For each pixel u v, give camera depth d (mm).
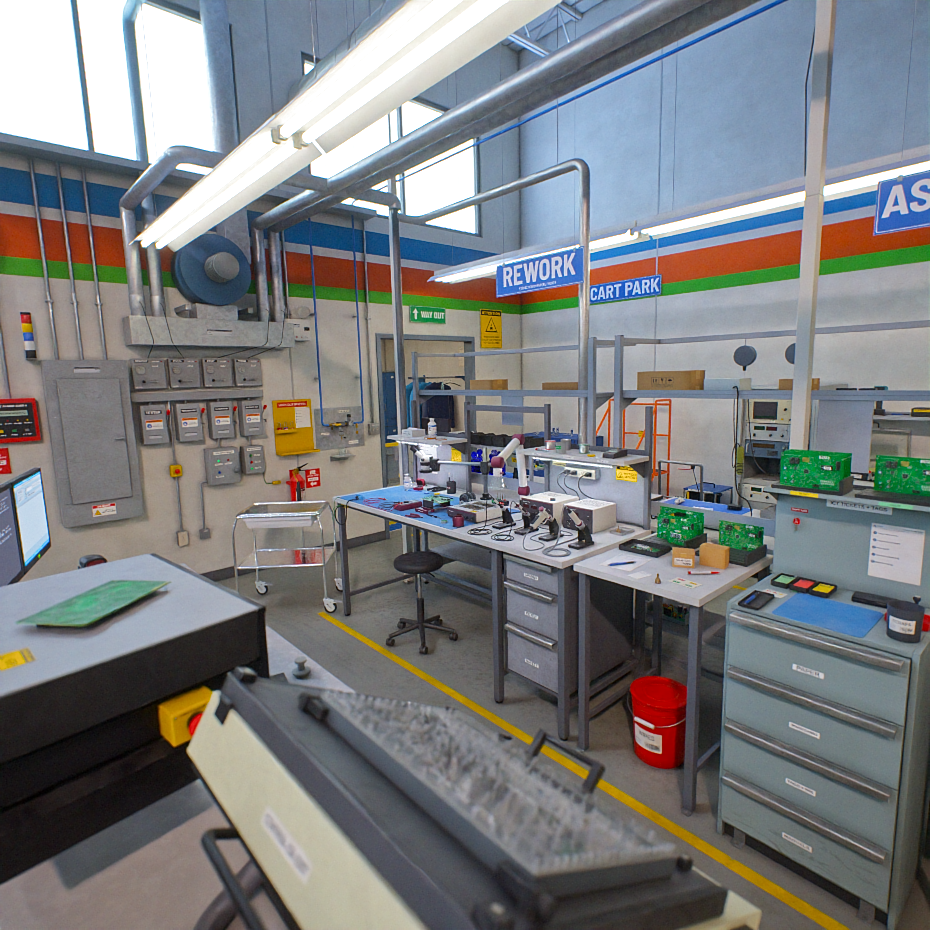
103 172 4212
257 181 2966
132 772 837
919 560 1942
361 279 5718
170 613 977
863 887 1795
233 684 729
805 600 2023
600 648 2944
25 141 3751
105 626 931
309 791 558
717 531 2991
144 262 4440
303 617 4221
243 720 685
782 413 4500
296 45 5071
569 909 470
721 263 5373
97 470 4223
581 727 2645
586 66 2448
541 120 6713
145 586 1070
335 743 643
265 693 724
